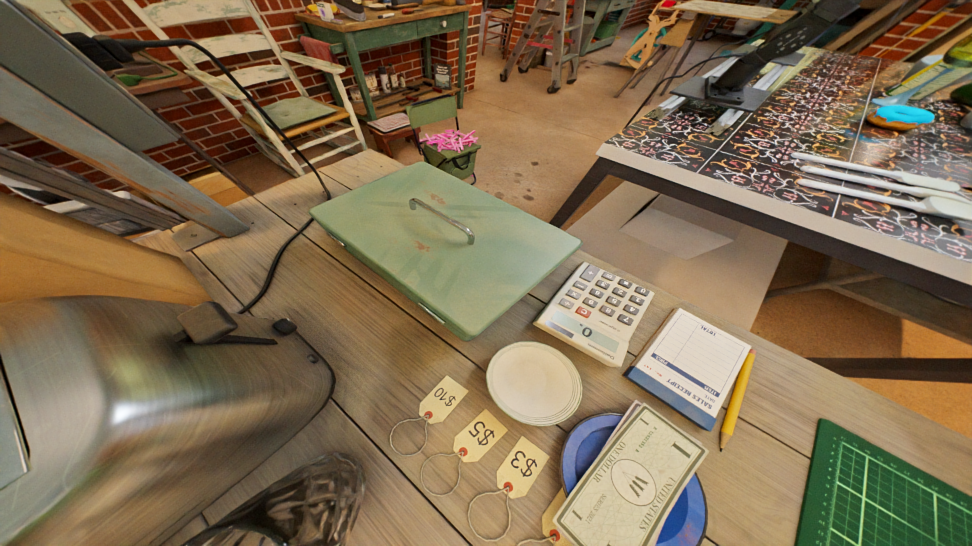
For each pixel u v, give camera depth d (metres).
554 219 0.777
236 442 0.146
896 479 0.224
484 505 0.211
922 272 0.376
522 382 0.264
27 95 0.186
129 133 0.238
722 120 0.508
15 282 0.184
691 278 0.978
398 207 0.304
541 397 0.253
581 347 0.274
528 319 0.310
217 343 0.165
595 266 0.360
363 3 1.517
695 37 2.124
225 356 0.159
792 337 1.066
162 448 0.107
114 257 0.253
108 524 0.104
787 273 1.264
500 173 1.722
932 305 0.902
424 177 0.340
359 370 0.272
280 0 1.342
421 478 0.219
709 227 0.887
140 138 0.245
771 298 1.177
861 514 0.210
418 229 0.283
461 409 0.252
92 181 1.367
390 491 0.215
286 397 0.181
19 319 0.119
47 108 0.196
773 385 0.270
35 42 0.177
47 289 0.199
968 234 0.367
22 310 0.122
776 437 0.243
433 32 1.611
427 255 0.261
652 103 2.438
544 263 0.258
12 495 0.084
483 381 0.268
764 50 0.487
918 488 0.221
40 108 0.193
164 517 0.143
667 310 0.321
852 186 0.431
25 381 0.104
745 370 0.274
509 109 2.307
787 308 1.147
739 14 1.720
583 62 3.093
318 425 0.242
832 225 0.390
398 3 1.546
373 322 0.304
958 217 0.368
